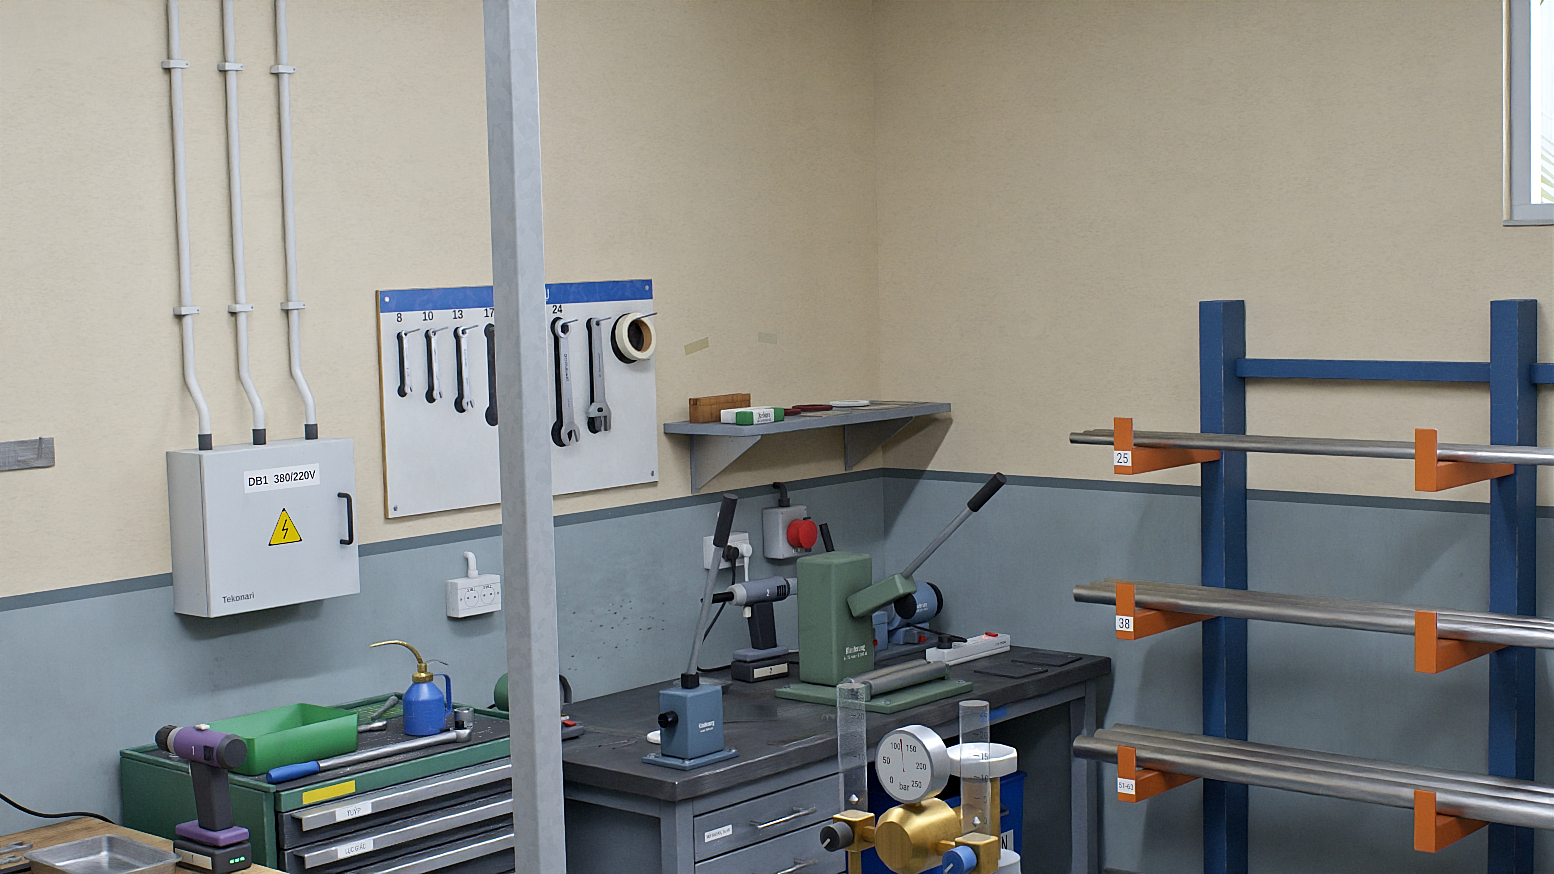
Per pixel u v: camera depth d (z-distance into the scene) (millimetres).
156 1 3990
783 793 4360
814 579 4831
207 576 3987
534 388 2288
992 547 5434
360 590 4393
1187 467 5051
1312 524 4853
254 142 4163
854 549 5568
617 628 4943
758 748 4344
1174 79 4989
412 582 4493
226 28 4084
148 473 4016
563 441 4743
